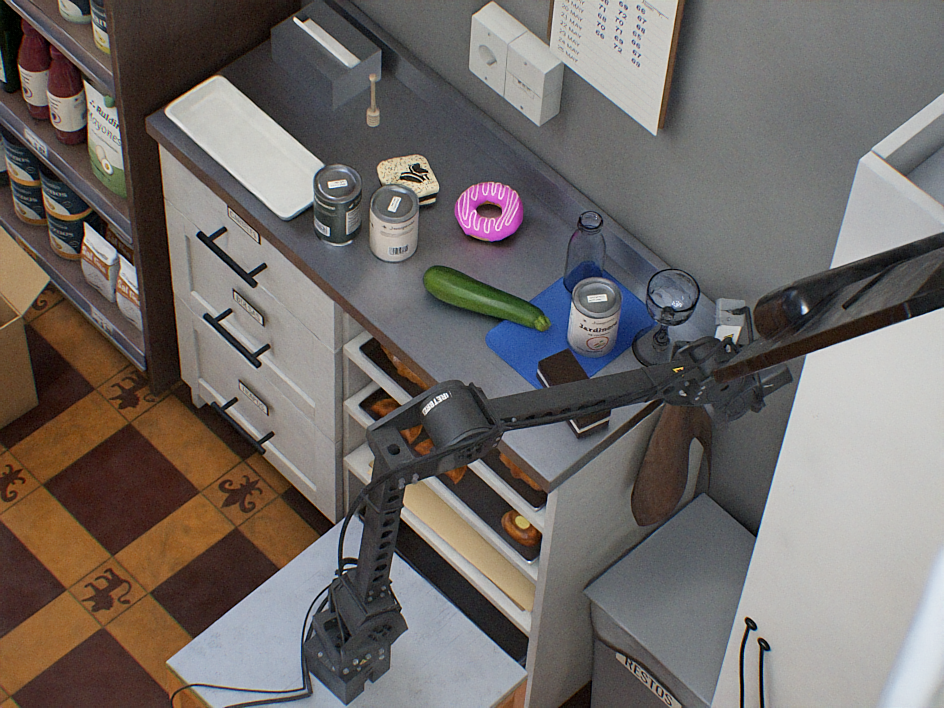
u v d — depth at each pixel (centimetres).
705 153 337.9
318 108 384.2
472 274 366.9
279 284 384.4
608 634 379.4
